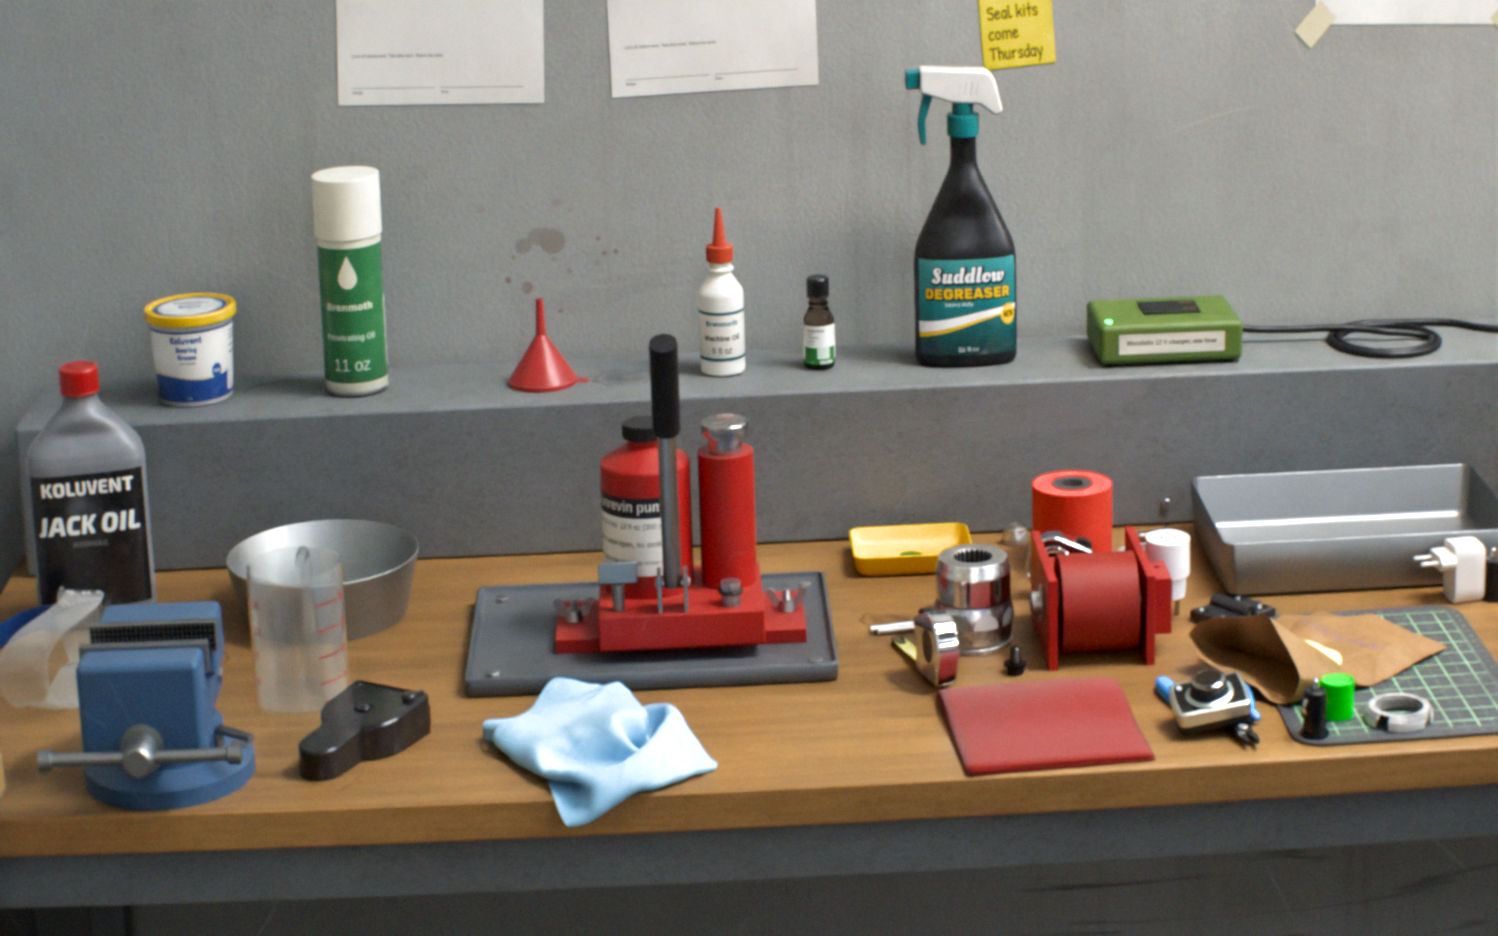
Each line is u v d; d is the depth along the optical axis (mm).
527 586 2951
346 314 3065
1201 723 2575
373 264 3067
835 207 3182
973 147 3071
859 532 3061
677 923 3372
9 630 2852
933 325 3098
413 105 3140
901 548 3052
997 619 2778
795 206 3180
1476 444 3092
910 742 2601
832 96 3154
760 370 3126
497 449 3056
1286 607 2867
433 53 3126
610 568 2759
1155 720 2624
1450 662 2711
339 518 3067
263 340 3194
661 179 3168
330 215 3041
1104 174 3184
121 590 2917
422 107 3140
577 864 2568
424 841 2524
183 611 2555
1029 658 2772
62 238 3159
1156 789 2536
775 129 3160
